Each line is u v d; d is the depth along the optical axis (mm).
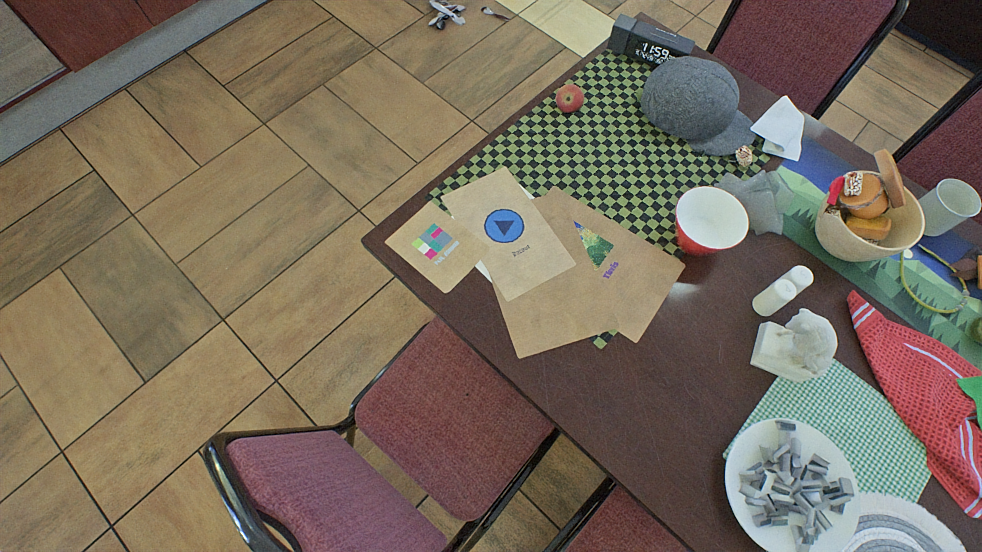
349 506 809
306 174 1977
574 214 1044
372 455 1554
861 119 2154
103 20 1870
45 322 1706
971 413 883
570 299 963
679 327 949
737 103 1067
